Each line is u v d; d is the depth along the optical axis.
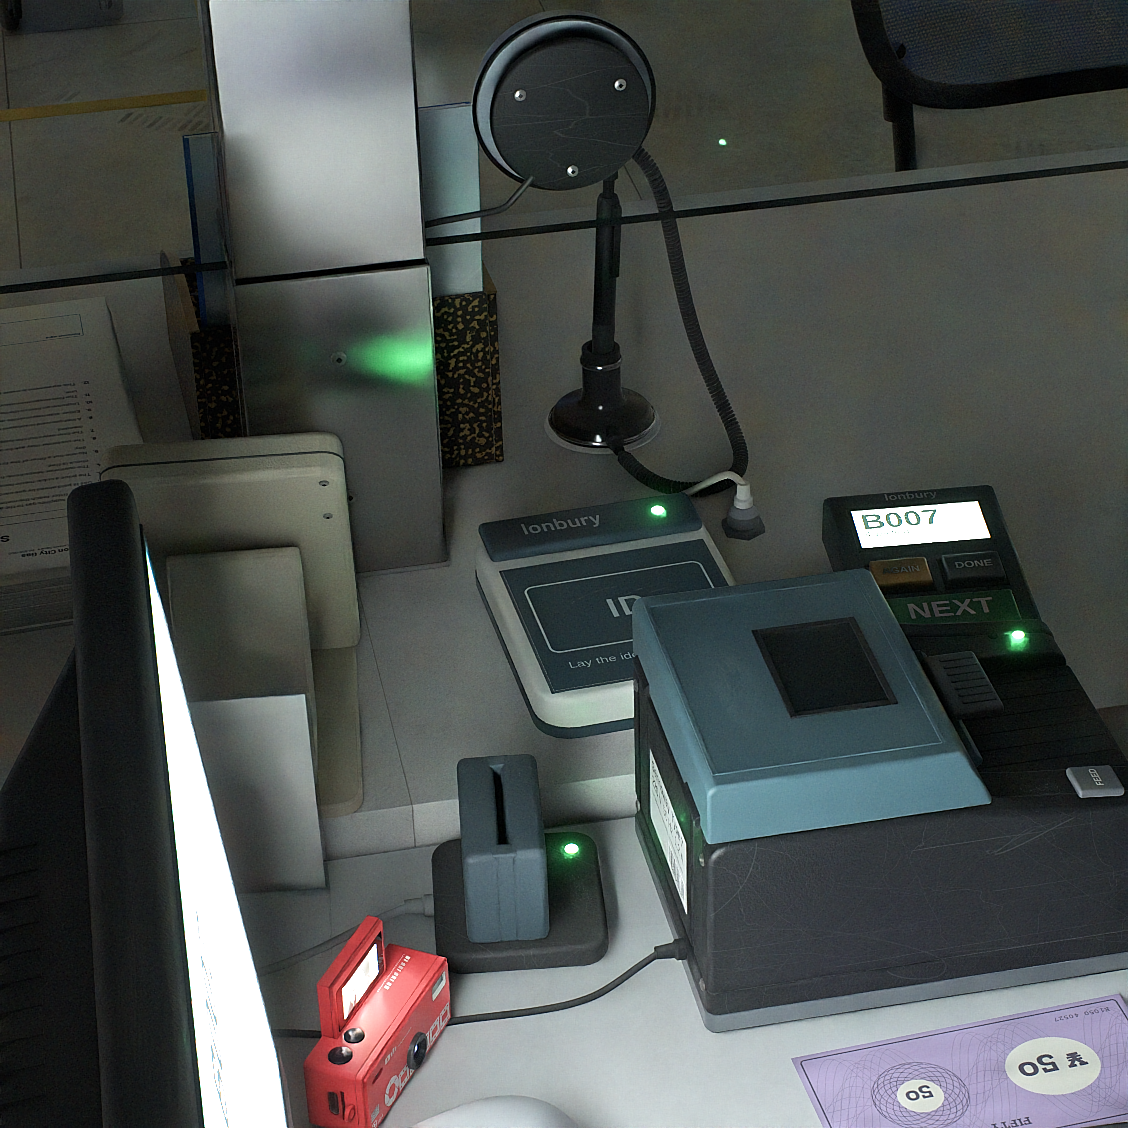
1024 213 1.818
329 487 1.243
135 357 1.688
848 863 1.160
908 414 1.605
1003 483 1.538
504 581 1.418
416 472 1.450
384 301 1.395
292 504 1.254
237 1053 0.861
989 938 1.197
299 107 1.333
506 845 1.215
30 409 1.577
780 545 1.492
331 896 1.289
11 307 1.748
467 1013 1.220
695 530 1.452
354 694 1.369
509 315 1.720
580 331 1.700
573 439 1.580
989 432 1.585
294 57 1.320
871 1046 1.194
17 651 1.428
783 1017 1.198
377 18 1.318
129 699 0.818
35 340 1.646
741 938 1.171
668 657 1.204
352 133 1.346
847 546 1.440
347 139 1.347
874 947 1.188
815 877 1.161
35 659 1.422
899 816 1.154
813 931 1.176
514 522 1.452
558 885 1.269
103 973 0.720
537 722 1.349
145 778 0.786
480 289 1.520
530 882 1.218
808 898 1.166
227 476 1.229
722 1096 1.172
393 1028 1.160
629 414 1.586
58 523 1.473
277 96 1.328
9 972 0.771
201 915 0.833
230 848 1.261
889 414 1.605
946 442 1.577
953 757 1.143
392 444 1.438
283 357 1.400
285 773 1.227
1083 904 1.198
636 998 1.225
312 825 1.255
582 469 1.564
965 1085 1.173
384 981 1.185
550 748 1.346
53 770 0.845
